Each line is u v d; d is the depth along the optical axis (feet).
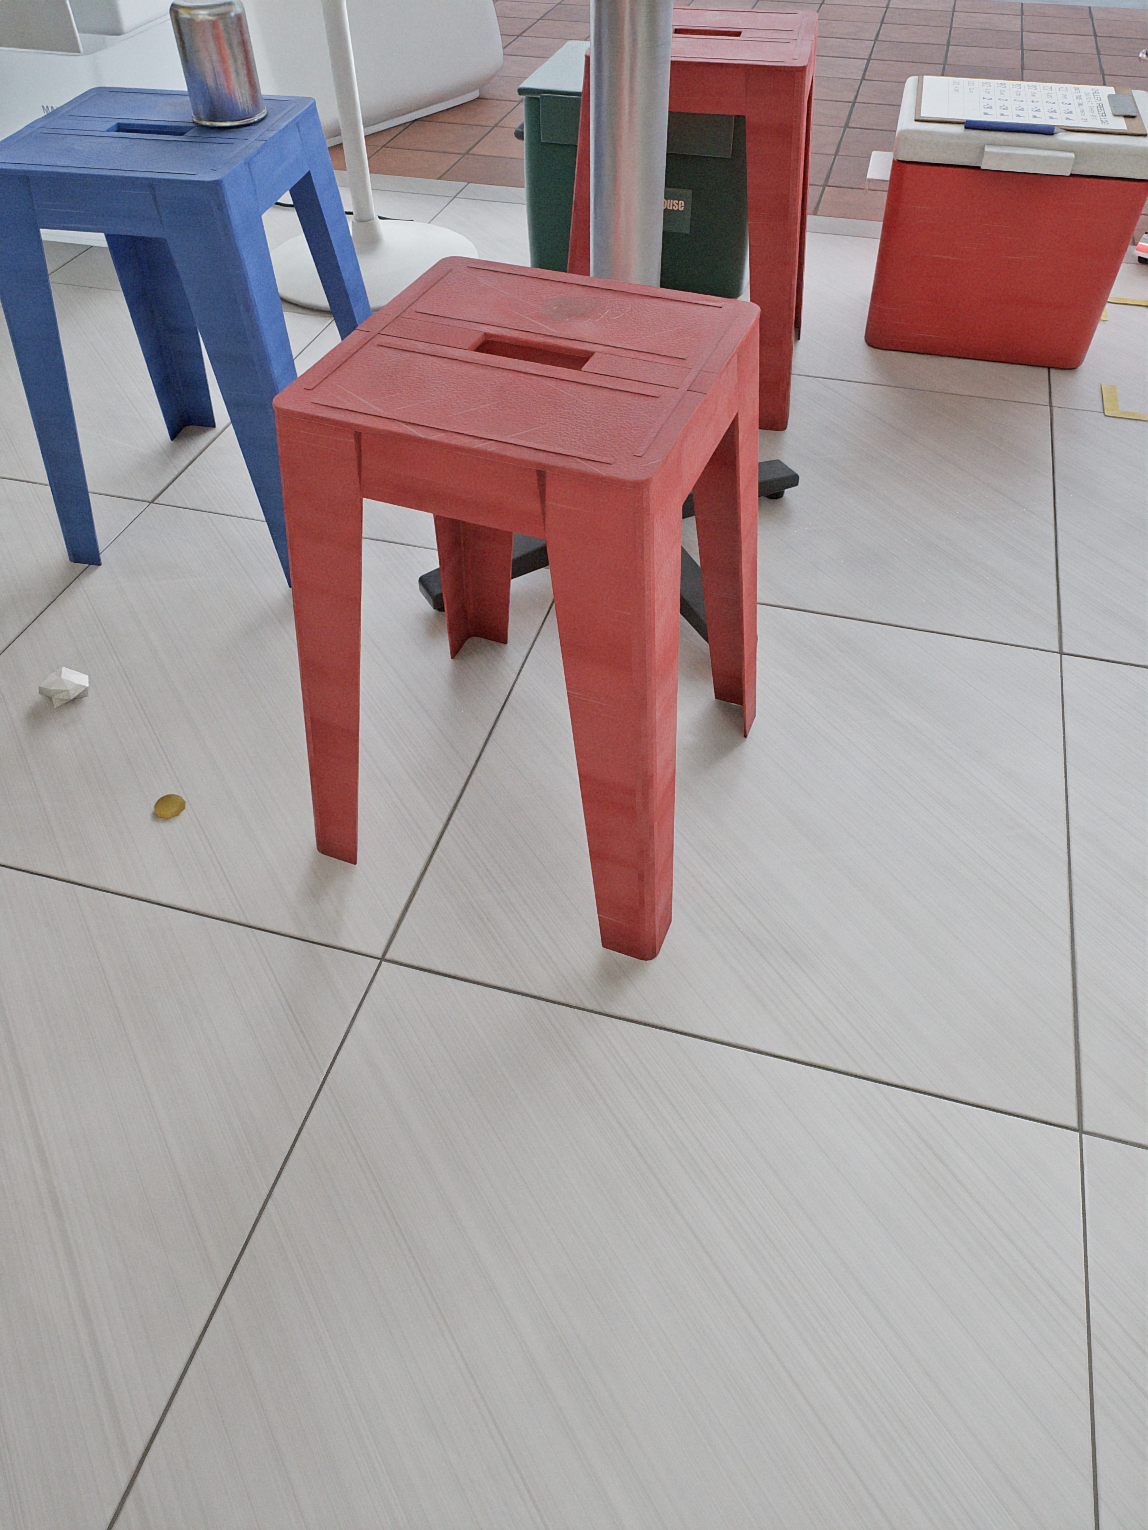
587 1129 2.797
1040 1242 2.592
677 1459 2.289
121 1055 2.950
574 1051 2.951
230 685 3.989
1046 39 10.216
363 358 2.547
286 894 3.324
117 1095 2.870
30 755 3.746
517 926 3.238
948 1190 2.680
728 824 3.509
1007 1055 2.934
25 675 4.035
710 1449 2.301
